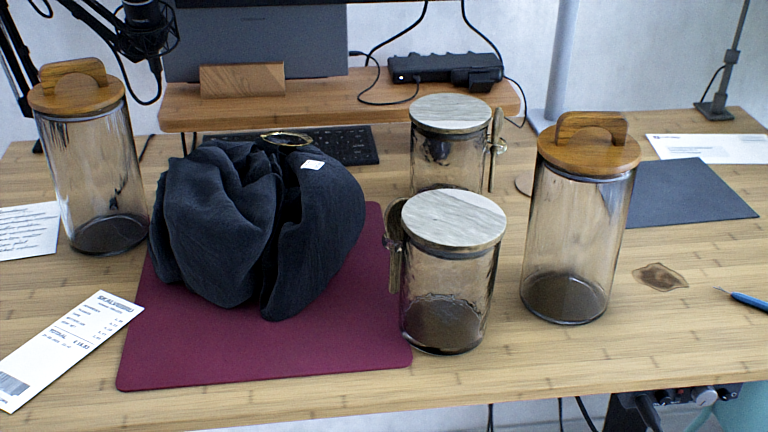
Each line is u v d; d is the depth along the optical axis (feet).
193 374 2.925
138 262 3.536
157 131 4.925
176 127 4.001
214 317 3.201
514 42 4.897
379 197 4.029
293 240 3.041
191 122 3.996
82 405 2.808
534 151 4.468
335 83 4.379
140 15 3.482
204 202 3.156
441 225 2.809
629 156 2.841
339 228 3.307
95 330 3.127
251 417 2.788
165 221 3.133
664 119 4.834
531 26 4.852
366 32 4.737
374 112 4.095
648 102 5.264
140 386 2.872
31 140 4.528
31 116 4.336
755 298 3.299
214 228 3.007
